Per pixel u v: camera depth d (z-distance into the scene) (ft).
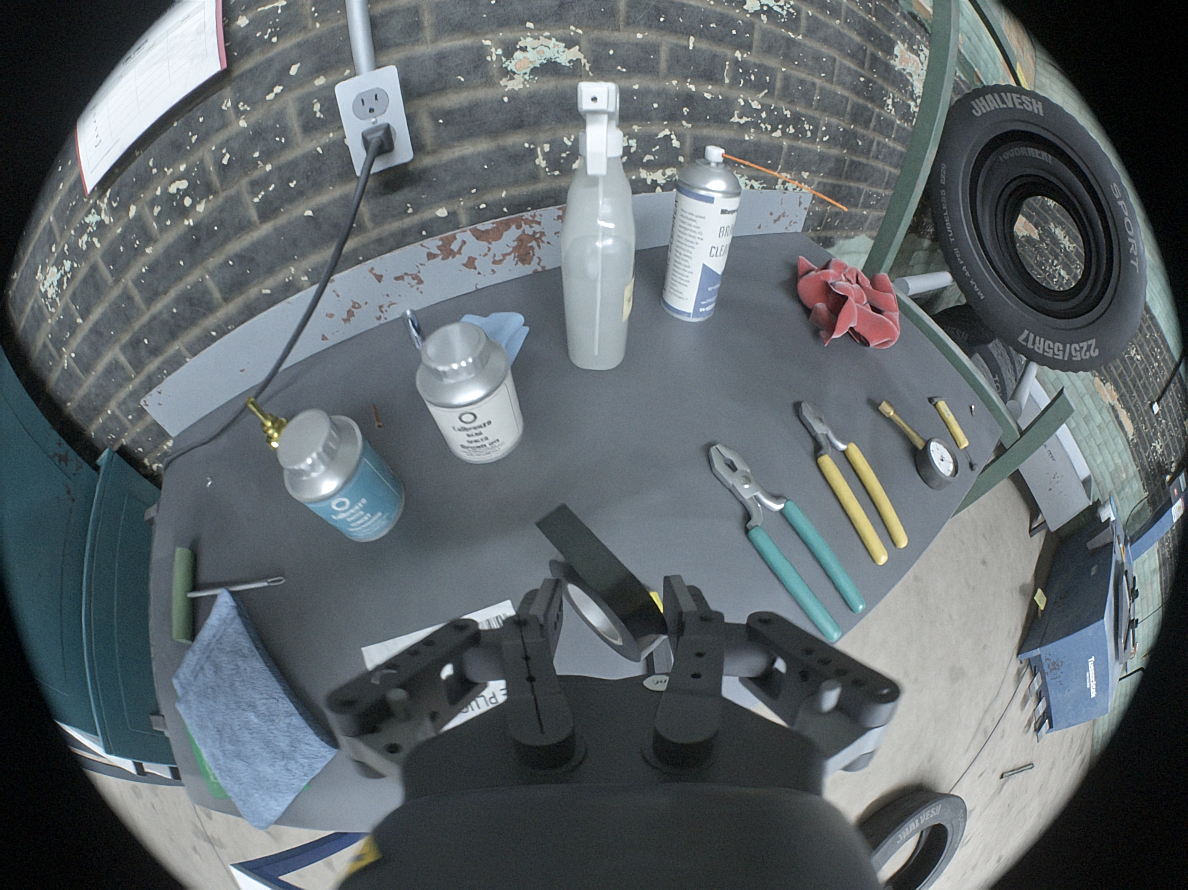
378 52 0.597
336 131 0.767
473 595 0.821
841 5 0.608
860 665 0.215
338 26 0.434
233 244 0.833
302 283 1.130
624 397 1.147
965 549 3.466
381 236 1.172
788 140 1.431
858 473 0.967
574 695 0.244
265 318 1.071
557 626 0.449
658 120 1.195
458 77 0.803
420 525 0.918
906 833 1.119
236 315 1.028
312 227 0.984
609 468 1.011
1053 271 2.259
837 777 2.210
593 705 0.231
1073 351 0.890
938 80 0.581
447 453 1.041
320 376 1.242
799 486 0.968
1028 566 3.027
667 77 1.025
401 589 0.820
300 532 0.889
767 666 0.312
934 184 1.557
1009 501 3.767
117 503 0.772
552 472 1.006
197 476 0.979
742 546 0.880
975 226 1.658
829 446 0.999
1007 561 3.195
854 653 3.009
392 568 0.850
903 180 1.217
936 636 2.895
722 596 0.813
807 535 0.850
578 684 0.259
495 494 0.970
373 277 1.218
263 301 1.069
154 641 0.567
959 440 1.015
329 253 1.110
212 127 0.439
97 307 0.460
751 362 1.237
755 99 1.182
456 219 1.266
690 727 0.170
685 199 0.994
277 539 0.870
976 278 1.600
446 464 1.021
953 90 0.975
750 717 0.196
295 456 0.640
